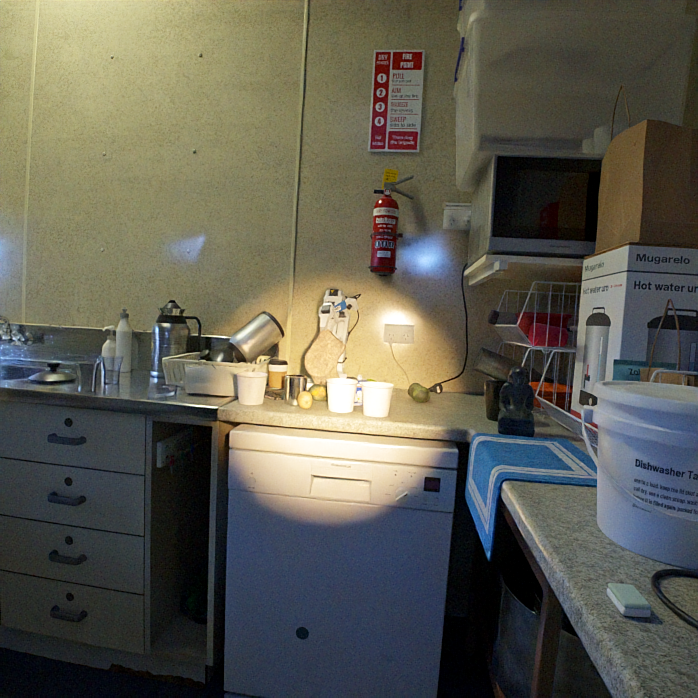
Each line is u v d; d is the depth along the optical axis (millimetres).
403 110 1663
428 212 1677
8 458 1301
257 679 1202
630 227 971
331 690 1178
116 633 1285
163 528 1326
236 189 1759
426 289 1693
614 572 468
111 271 1839
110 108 1803
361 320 1728
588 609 405
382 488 1127
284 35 1704
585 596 423
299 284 1749
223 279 1784
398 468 1119
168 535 1359
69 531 1284
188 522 1493
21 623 1324
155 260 1814
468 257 1604
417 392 1410
